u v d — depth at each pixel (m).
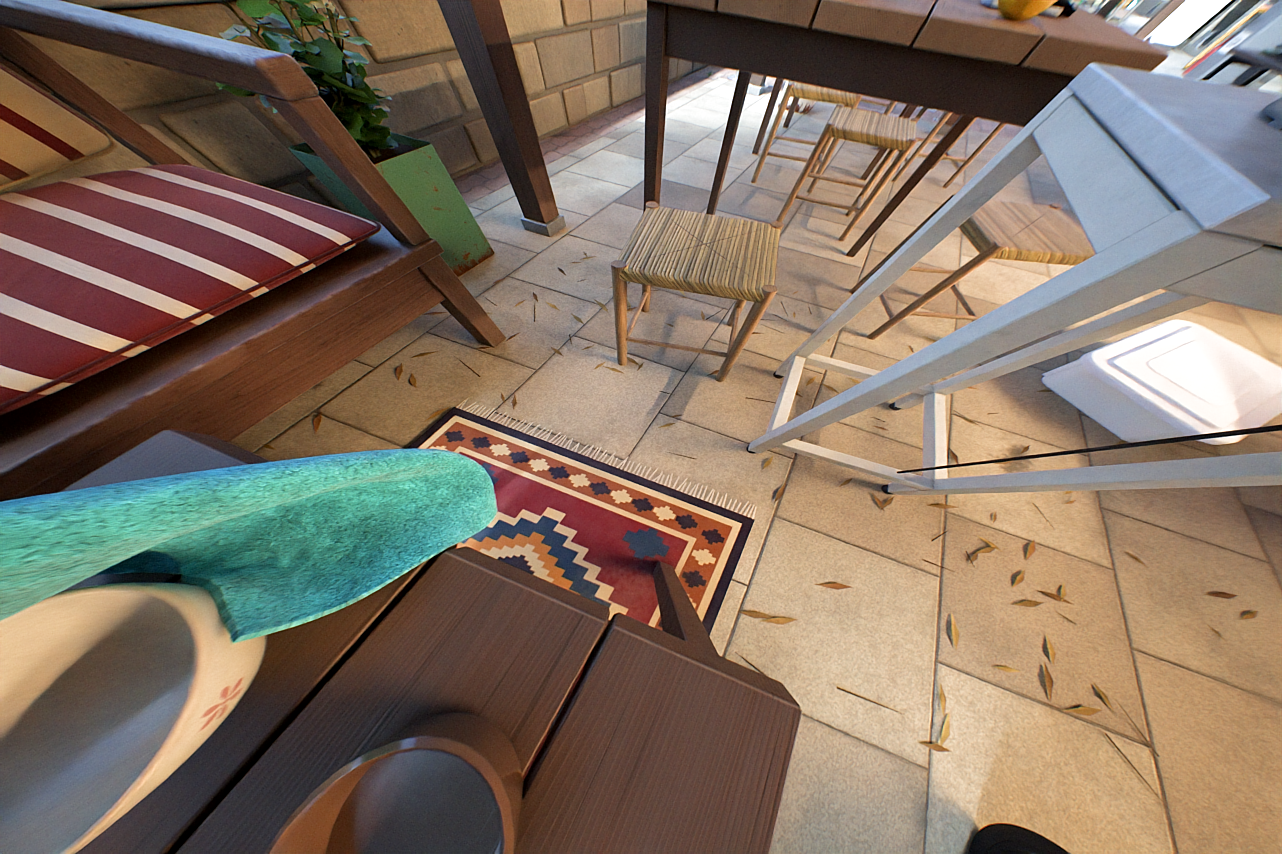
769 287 0.491
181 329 0.372
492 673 0.163
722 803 0.145
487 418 0.710
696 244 0.545
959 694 0.514
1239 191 0.129
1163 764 0.487
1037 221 0.690
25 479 0.307
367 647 0.165
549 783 0.145
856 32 0.386
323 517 0.186
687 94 2.047
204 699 0.115
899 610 0.572
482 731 0.142
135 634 0.148
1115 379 0.757
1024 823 0.443
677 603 0.338
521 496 0.623
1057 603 0.598
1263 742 0.511
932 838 0.430
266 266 0.408
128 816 0.131
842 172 1.576
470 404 0.729
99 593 0.130
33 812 0.113
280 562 0.169
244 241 0.408
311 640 0.165
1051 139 0.255
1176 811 0.461
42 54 0.438
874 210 1.387
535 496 0.625
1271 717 0.529
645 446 0.706
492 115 0.776
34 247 0.360
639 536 0.600
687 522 0.620
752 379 0.831
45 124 0.411
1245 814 0.465
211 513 0.125
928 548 0.634
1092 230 0.183
